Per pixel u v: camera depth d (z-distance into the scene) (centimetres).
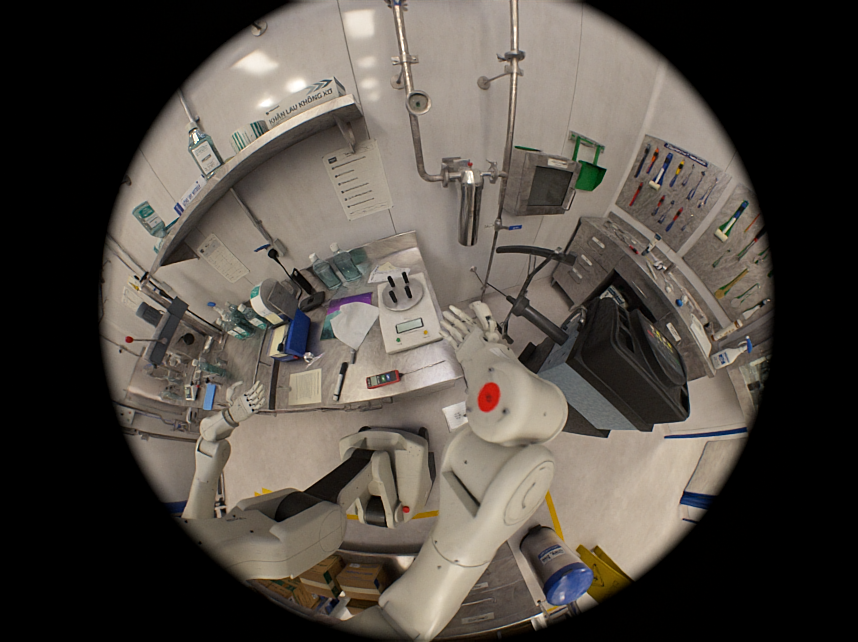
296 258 67.7
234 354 52.1
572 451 72.5
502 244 104.4
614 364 30.9
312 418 104.0
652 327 28.6
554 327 68.1
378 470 46.9
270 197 39.8
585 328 50.2
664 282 47.8
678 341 35.9
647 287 56.1
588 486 50.9
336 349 51.7
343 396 42.1
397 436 74.5
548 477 7.6
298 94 12.8
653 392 20.0
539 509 51.8
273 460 73.8
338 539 13.3
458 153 52.1
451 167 53.6
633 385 26.2
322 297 65.6
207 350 51.5
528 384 10.5
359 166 46.7
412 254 77.7
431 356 48.2
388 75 21.4
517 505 6.0
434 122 39.6
